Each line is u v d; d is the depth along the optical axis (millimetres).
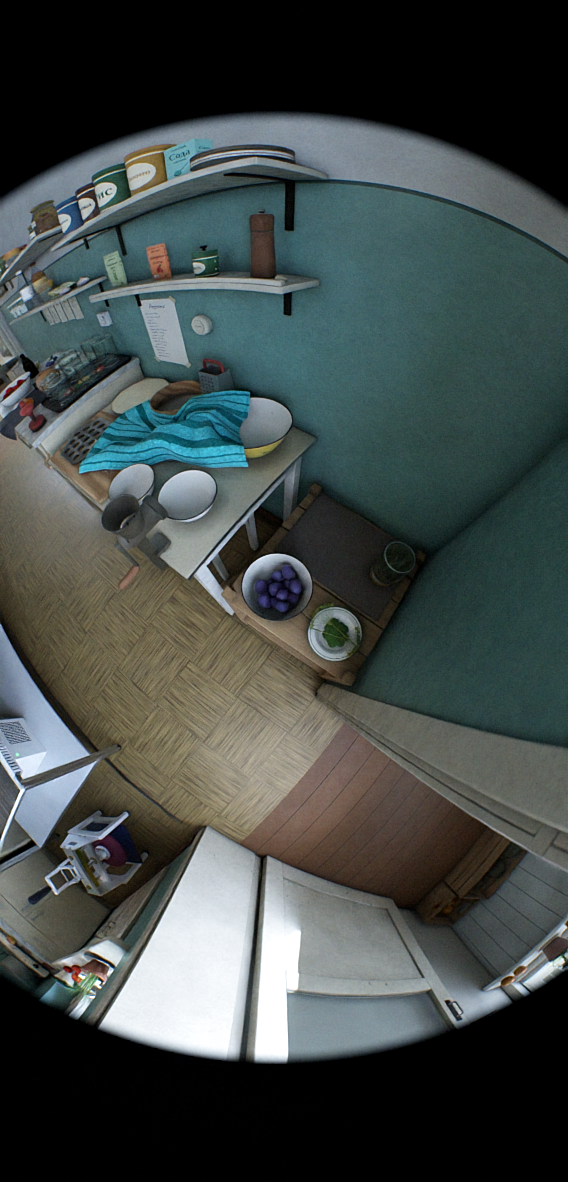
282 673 1303
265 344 566
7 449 1886
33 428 700
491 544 481
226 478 746
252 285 306
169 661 1314
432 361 380
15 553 1499
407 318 324
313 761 1176
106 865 770
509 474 467
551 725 142
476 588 456
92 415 877
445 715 317
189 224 223
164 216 188
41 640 1324
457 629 443
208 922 428
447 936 453
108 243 262
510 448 416
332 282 321
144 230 231
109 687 1264
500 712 220
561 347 161
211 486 689
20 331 894
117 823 909
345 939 465
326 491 1027
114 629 1355
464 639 398
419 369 415
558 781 94
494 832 885
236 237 260
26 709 991
